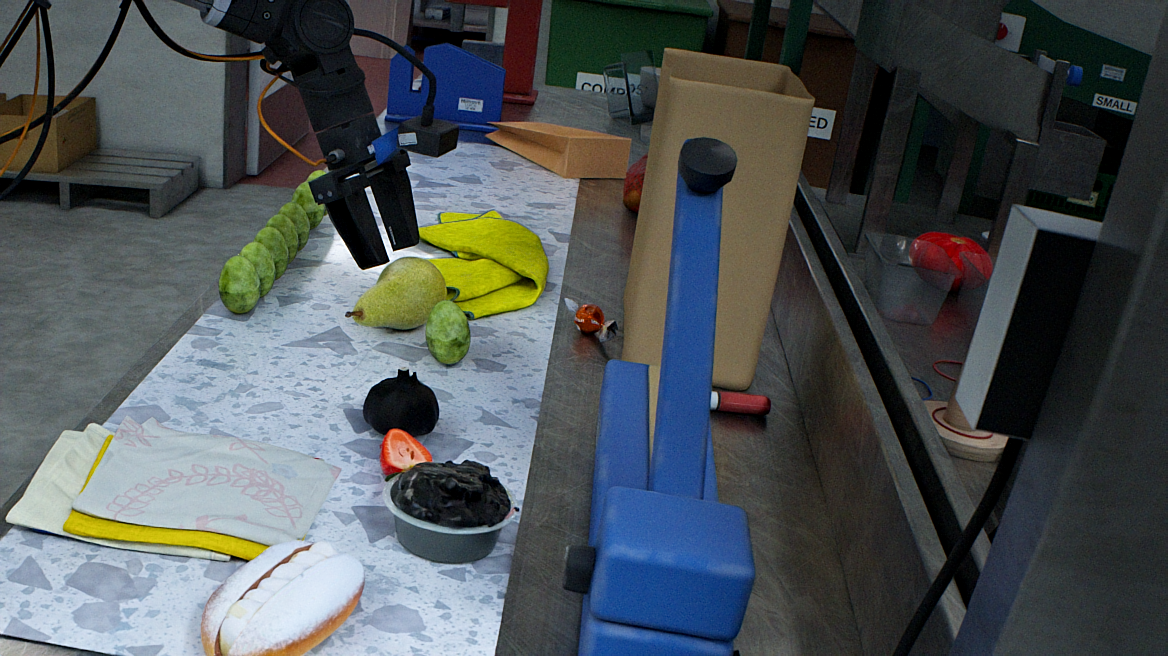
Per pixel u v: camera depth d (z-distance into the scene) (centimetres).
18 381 298.8
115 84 440.5
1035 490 45.5
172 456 88.9
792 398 109.6
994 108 142.1
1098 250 41.5
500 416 101.5
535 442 98.2
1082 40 297.7
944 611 61.7
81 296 350.3
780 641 76.5
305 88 105.7
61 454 89.8
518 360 112.0
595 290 130.9
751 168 98.4
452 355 108.0
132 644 72.6
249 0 99.6
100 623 74.2
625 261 140.7
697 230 80.0
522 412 102.4
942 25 135.2
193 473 86.8
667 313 78.5
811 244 118.0
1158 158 36.8
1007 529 48.0
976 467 100.4
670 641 67.6
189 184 442.7
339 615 72.2
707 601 65.5
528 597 79.2
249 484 86.2
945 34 135.9
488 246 137.7
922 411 83.9
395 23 727.6
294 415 99.5
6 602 75.6
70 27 431.2
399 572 80.5
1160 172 36.6
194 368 106.7
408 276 112.6
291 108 502.6
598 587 66.9
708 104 96.3
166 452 89.3
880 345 94.8
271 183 464.1
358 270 131.0
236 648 68.4
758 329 106.0
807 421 103.5
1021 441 51.3
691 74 112.9
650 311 107.4
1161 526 42.6
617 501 69.4
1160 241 37.1
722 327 106.8
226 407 100.2
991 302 46.7
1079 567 44.4
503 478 92.3
